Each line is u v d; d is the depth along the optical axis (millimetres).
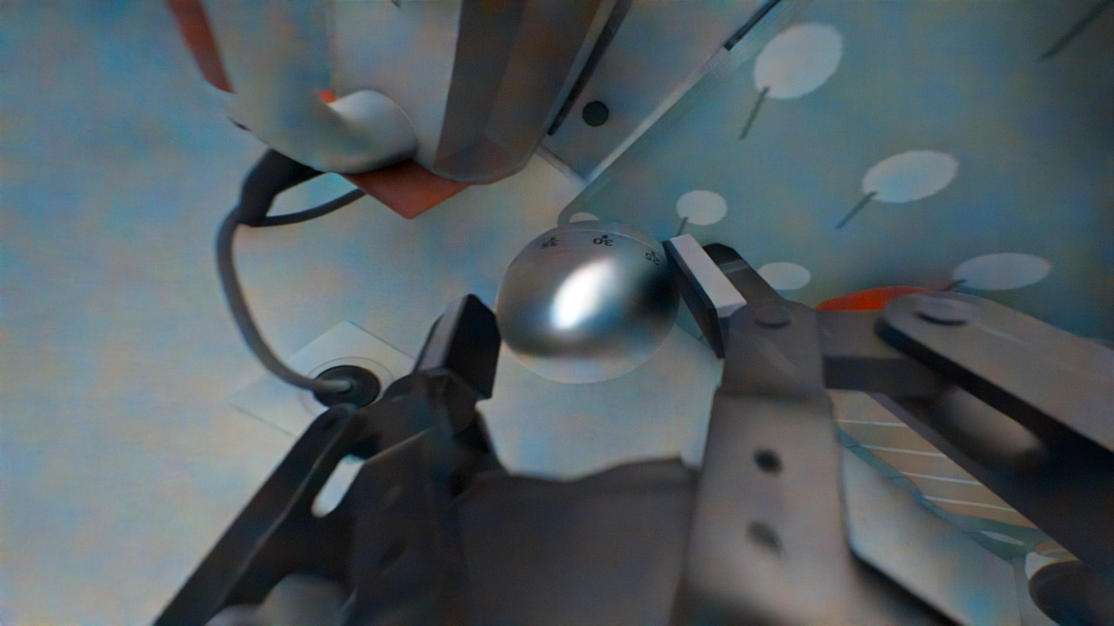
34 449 161
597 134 209
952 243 155
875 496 423
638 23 155
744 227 195
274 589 57
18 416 162
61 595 151
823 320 57
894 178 145
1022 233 141
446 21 122
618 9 146
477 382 90
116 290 191
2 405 161
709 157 172
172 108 233
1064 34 98
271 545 58
